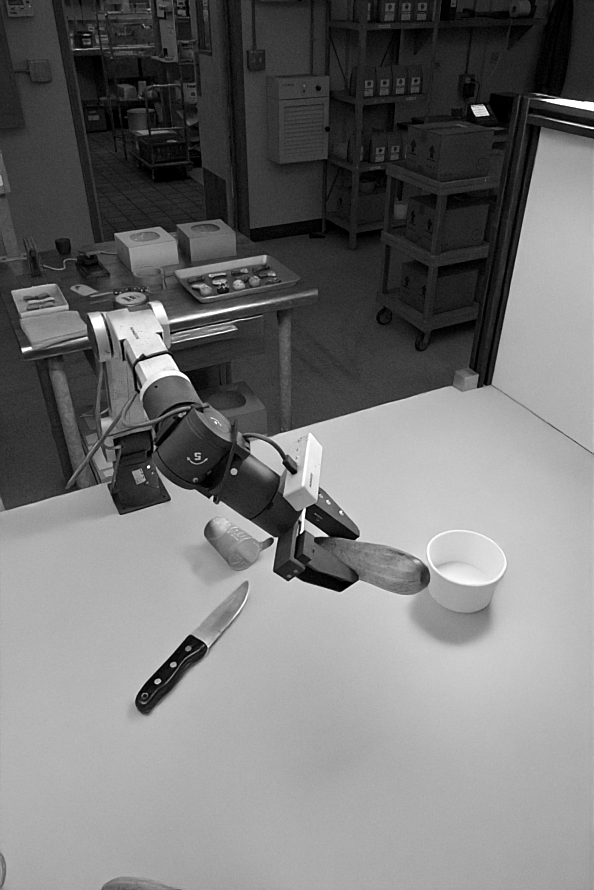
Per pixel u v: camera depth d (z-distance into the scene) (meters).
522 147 1.184
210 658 0.886
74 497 1.158
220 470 0.689
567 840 0.701
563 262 1.215
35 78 3.826
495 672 0.870
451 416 1.375
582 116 1.055
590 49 4.932
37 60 3.785
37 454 2.796
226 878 0.671
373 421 1.359
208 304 1.855
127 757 0.774
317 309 4.020
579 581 1.002
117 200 5.941
